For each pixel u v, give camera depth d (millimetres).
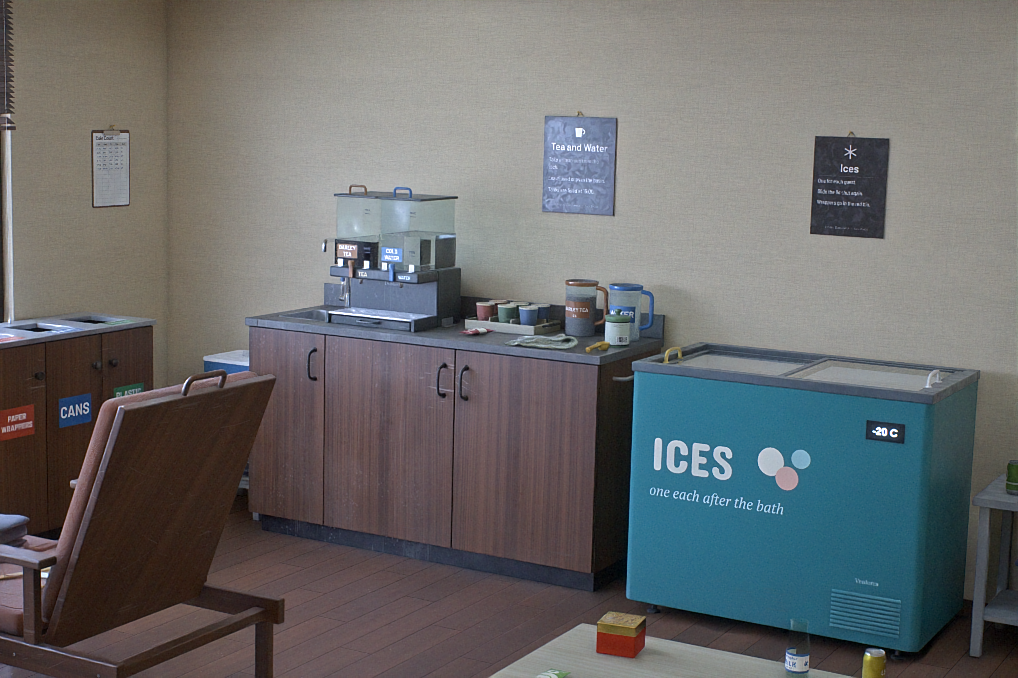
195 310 7167
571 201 6196
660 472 5441
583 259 6207
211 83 6983
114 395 6423
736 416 5286
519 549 5861
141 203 7035
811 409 5158
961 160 5472
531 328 6051
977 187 5456
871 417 5065
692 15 5882
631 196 6079
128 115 6916
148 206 7075
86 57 6672
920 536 5037
